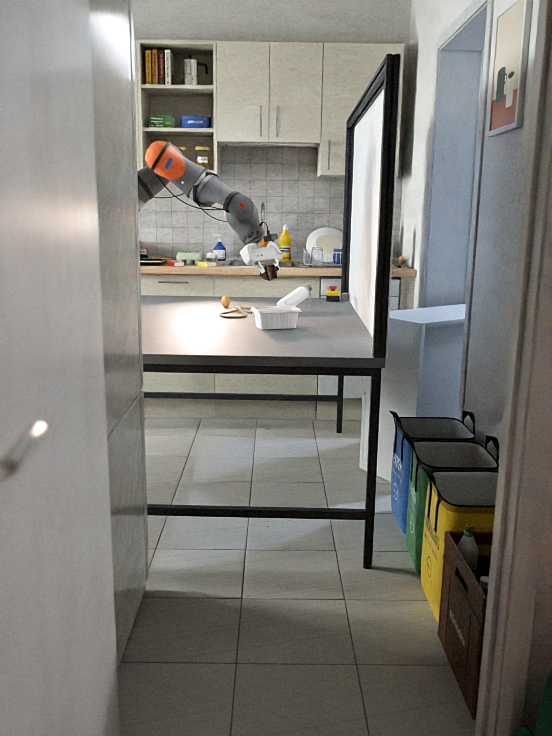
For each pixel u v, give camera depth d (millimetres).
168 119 4063
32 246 841
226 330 2758
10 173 755
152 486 3163
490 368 2576
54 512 945
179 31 4211
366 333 2733
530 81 2203
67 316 1027
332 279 3949
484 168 2679
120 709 1750
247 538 2676
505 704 1495
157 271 3913
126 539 1931
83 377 1143
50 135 929
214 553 2554
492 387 2549
